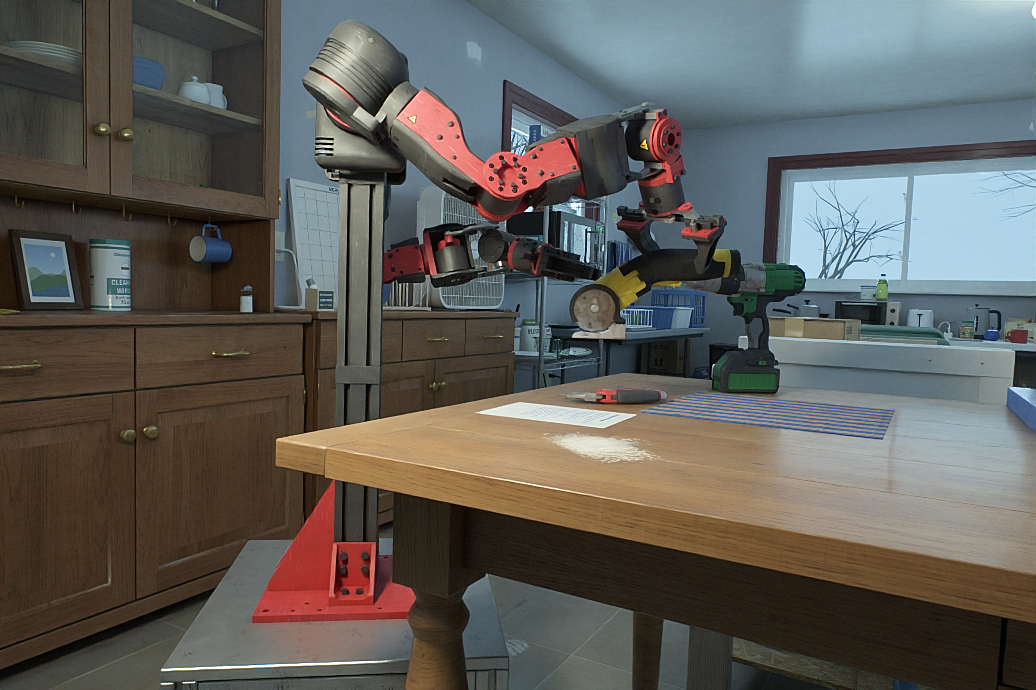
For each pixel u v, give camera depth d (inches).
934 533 19.35
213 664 33.22
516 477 23.92
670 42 164.48
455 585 29.59
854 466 27.34
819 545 18.86
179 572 77.99
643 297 244.11
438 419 34.73
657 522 21.06
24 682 64.99
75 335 66.99
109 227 85.60
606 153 35.35
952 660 21.28
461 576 29.94
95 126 71.44
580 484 23.29
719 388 49.80
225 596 40.63
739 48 166.84
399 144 34.59
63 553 67.32
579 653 73.75
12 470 63.11
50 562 66.36
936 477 25.96
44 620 66.18
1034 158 199.88
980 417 41.51
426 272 46.73
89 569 69.53
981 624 20.88
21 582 64.31
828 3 140.72
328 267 114.12
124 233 87.22
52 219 80.06
